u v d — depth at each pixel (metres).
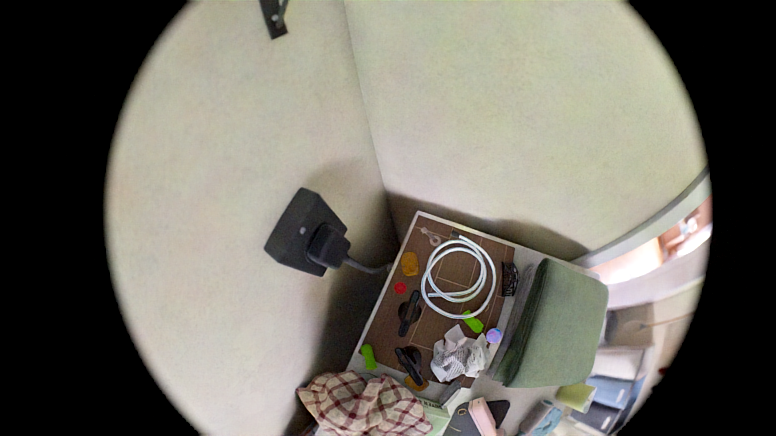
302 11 0.076
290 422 0.188
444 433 0.169
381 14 0.123
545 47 0.091
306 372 0.311
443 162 0.338
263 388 0.140
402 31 0.143
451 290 0.360
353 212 0.387
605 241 0.265
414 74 0.199
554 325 0.221
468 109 0.219
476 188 0.363
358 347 0.304
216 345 0.079
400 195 0.524
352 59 0.192
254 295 0.160
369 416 0.138
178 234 0.057
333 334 0.454
